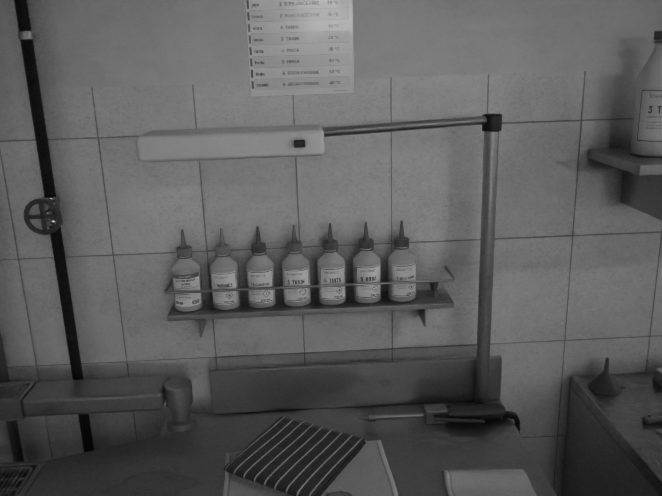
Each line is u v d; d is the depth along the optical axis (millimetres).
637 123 1268
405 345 1504
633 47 1342
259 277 1363
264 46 1308
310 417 1381
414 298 1416
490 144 1230
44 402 1297
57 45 1290
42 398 1300
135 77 1313
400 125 1154
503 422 1339
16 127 1330
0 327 1446
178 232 1406
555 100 1365
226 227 1407
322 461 1195
